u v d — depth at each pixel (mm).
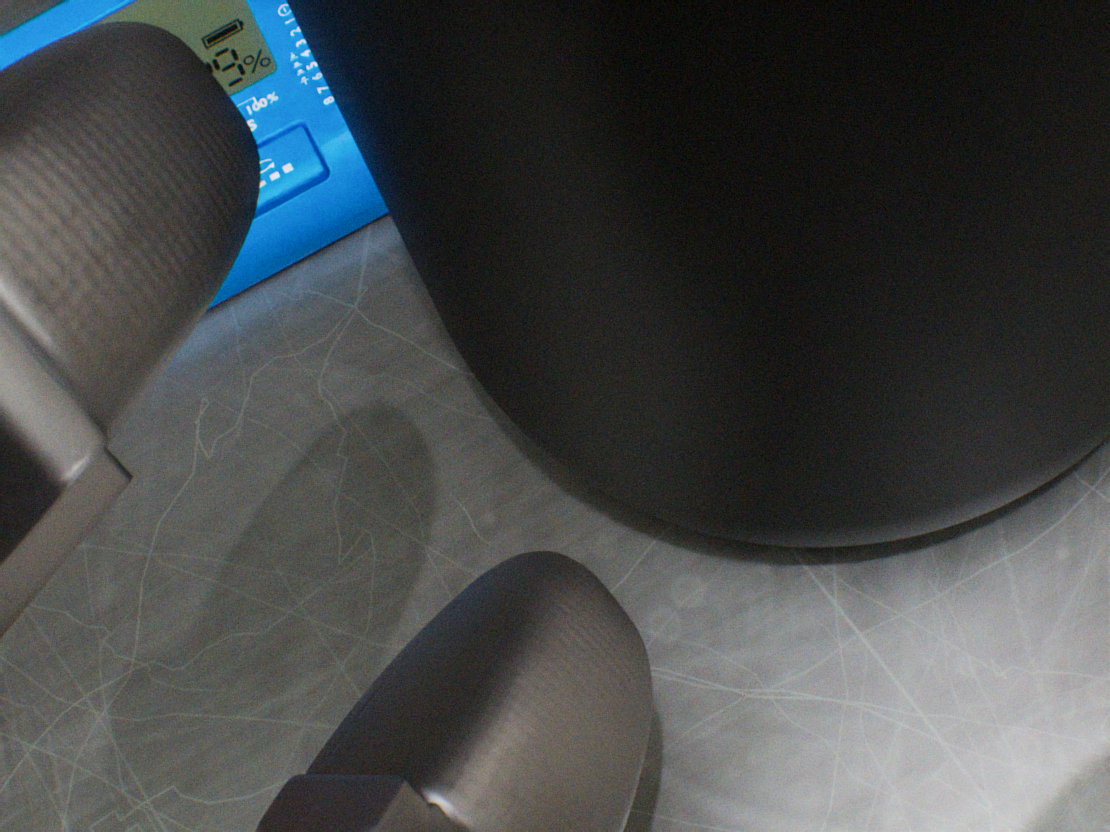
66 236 113
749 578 209
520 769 136
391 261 236
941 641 201
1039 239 147
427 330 231
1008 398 169
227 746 216
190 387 236
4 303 109
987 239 143
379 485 225
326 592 221
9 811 219
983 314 154
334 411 230
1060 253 150
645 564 213
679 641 208
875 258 141
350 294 236
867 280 144
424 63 129
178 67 126
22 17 268
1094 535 201
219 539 227
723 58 118
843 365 157
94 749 220
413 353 230
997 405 170
